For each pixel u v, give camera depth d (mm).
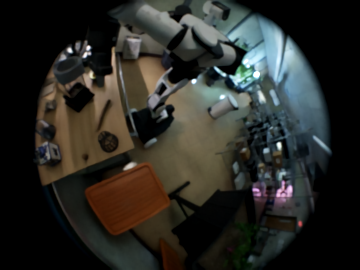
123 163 1055
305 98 1245
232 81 3409
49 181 114
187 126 1768
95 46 89
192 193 1451
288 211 2273
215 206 606
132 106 1300
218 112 2080
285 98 3688
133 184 550
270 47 1496
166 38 126
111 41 106
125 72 1343
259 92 6936
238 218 530
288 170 4819
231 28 1248
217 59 196
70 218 159
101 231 328
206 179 1681
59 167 159
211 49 148
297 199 2338
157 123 1277
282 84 2917
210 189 1672
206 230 402
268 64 3123
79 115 244
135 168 583
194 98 2131
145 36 1167
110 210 410
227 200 596
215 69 2526
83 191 406
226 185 1953
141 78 1504
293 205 2288
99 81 188
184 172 1484
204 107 2235
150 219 997
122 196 483
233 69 310
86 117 263
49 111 145
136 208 503
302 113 1908
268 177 1344
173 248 953
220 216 468
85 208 329
